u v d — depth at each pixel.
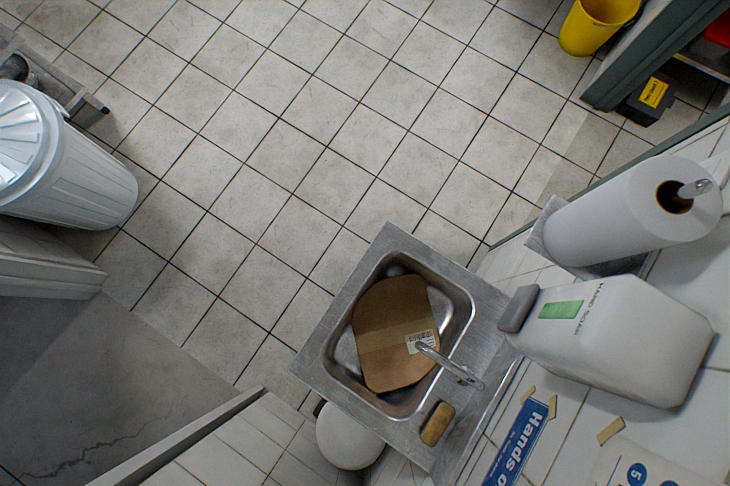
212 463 0.910
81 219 1.573
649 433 0.366
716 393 0.329
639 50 1.527
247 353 1.654
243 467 0.974
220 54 1.969
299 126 1.879
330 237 1.759
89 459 1.573
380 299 0.977
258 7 2.027
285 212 1.786
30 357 1.659
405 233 0.888
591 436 0.433
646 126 1.849
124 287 1.719
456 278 0.865
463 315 0.903
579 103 1.891
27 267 1.338
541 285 0.857
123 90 1.929
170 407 1.610
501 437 0.619
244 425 1.186
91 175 1.481
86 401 1.619
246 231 1.768
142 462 0.774
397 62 1.950
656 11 1.472
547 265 0.898
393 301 0.979
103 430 1.595
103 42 1.989
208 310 1.694
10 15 2.026
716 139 0.559
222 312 1.691
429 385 0.830
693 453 0.317
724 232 0.432
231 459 0.973
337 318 0.848
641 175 0.423
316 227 1.769
